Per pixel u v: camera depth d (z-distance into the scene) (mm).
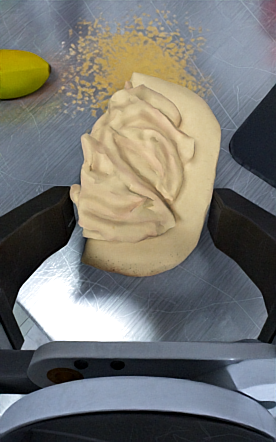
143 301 147
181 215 125
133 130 119
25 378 56
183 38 194
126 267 124
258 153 160
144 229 109
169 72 186
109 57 194
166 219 111
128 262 122
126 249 124
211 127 137
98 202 108
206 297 145
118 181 108
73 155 176
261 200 156
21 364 59
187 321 142
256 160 158
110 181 107
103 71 193
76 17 209
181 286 147
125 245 125
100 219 111
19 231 96
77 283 153
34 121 186
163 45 193
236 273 147
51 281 155
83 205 109
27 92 185
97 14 208
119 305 148
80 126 182
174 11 202
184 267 150
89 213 110
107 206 107
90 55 198
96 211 108
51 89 193
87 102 187
